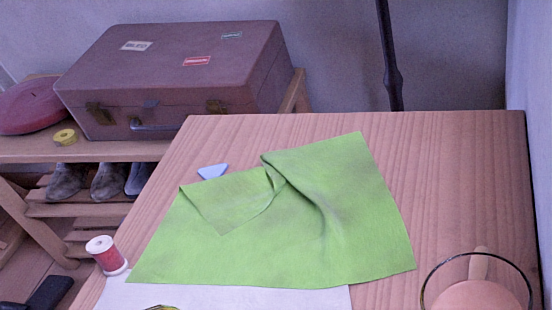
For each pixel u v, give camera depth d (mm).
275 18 1376
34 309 1487
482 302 432
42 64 1509
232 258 627
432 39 1404
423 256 617
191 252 637
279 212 676
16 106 1315
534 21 670
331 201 682
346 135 777
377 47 1428
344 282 588
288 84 1386
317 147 762
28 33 1437
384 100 1558
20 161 1263
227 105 1175
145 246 649
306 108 1513
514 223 645
